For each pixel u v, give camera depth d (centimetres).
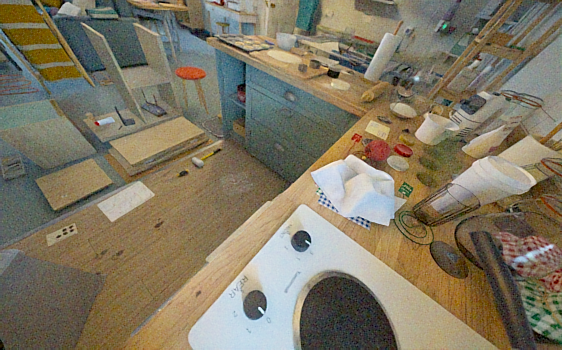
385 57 97.1
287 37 130.0
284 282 27.2
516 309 20.3
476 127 66.8
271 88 110.5
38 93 188.0
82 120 171.3
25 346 58.6
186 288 25.3
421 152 62.0
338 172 42.8
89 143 140.3
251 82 117.6
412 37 235.8
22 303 58.2
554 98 75.0
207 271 27.2
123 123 154.5
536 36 130.3
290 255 30.1
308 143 115.6
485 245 24.4
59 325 69.6
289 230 33.1
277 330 23.3
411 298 28.6
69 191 118.0
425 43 233.2
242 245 30.6
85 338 78.6
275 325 23.6
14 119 112.5
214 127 197.8
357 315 25.1
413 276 31.9
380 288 28.9
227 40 112.7
